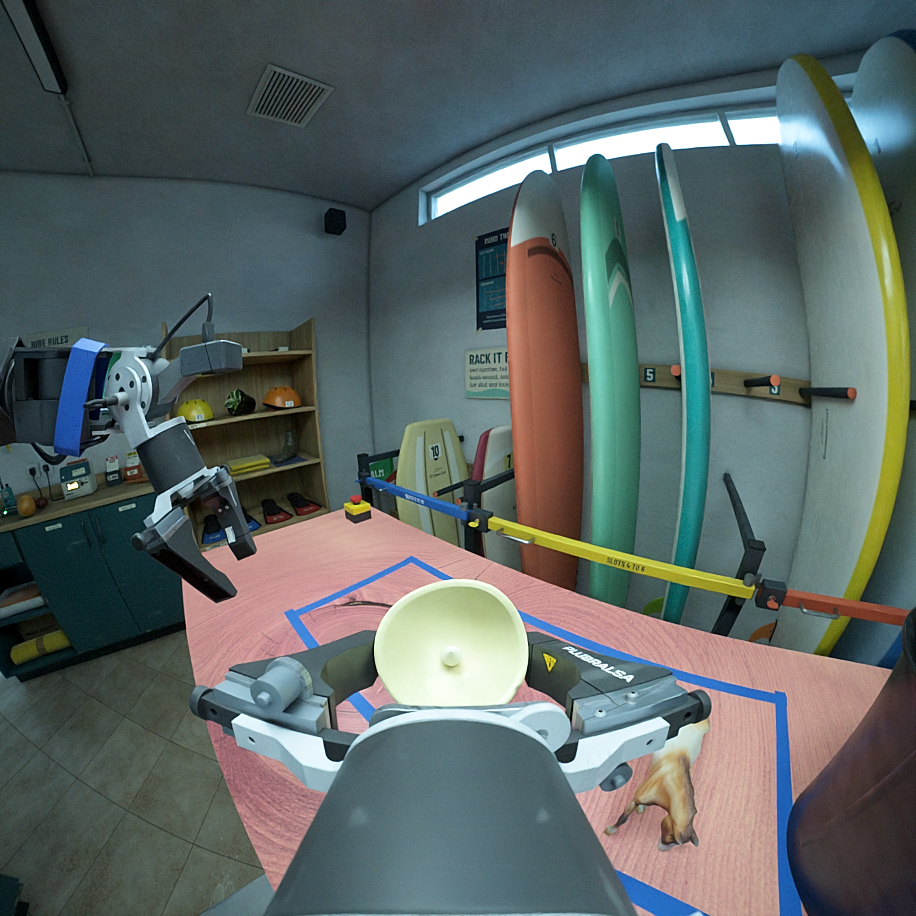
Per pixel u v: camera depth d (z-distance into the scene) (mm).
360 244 2097
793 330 636
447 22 393
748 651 315
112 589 793
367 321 2315
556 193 899
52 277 499
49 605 477
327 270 1950
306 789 190
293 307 1828
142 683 687
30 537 447
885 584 253
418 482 1515
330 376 2162
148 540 134
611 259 704
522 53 541
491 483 1013
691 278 501
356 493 2488
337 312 2099
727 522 963
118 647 783
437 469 1610
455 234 1592
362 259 2147
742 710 217
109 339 907
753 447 853
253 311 1616
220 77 387
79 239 551
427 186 1654
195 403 1229
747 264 694
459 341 1750
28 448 562
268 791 171
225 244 1325
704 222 752
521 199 781
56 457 104
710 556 1025
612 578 857
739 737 180
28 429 75
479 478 1160
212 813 324
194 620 436
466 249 1569
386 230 1988
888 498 218
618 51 423
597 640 453
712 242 764
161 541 144
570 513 1180
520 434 900
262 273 1589
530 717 54
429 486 1570
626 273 863
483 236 1474
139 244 873
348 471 2404
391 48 505
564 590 610
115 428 152
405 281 1953
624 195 934
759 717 191
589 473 1385
